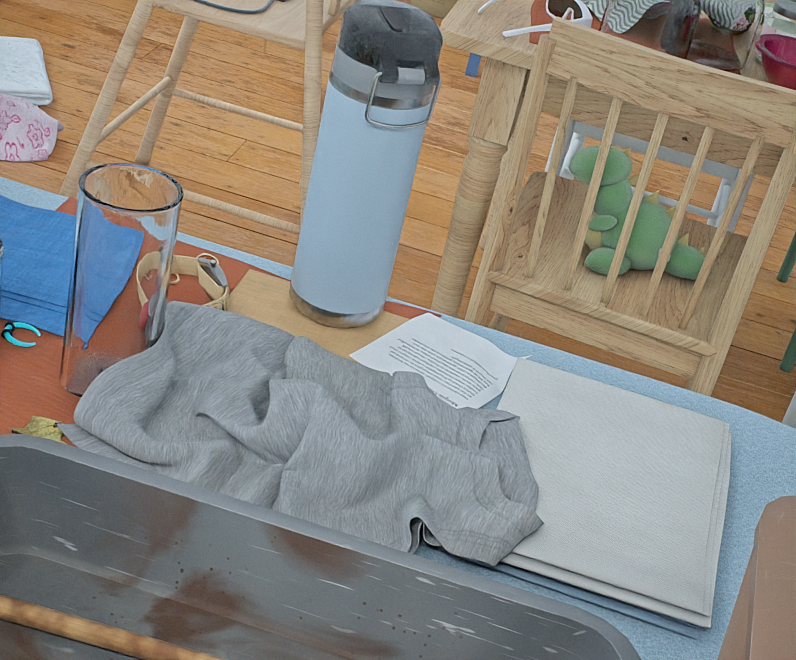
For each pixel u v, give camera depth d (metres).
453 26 2.248
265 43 4.082
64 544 0.821
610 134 2.021
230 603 0.812
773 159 2.293
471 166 2.411
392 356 1.133
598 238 2.273
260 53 4.009
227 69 3.863
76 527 0.815
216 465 0.941
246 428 0.963
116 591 0.811
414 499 0.953
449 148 3.718
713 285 2.329
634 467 1.042
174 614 0.805
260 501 0.927
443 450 0.974
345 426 0.951
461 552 0.924
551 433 1.057
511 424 1.041
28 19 3.873
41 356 1.044
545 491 0.994
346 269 1.114
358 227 1.094
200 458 0.939
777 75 2.238
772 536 0.641
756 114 1.931
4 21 3.827
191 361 1.063
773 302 3.346
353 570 0.790
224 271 1.201
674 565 0.955
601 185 2.234
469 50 2.234
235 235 3.087
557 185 2.539
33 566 0.814
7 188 1.247
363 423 1.043
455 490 0.966
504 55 2.224
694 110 1.947
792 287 3.435
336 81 1.052
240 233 3.099
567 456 1.036
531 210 2.428
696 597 0.931
